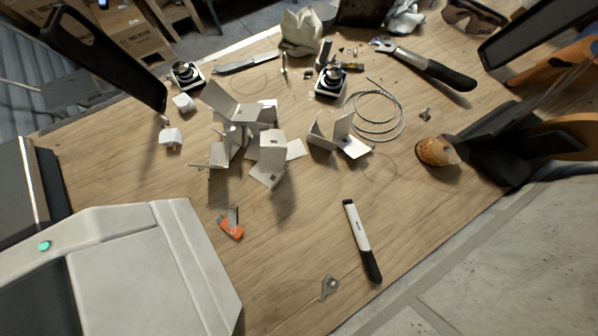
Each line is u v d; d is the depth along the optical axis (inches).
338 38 13.59
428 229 8.93
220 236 9.05
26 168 8.55
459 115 11.08
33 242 4.33
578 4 8.47
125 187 10.03
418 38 13.39
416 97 11.61
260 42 13.64
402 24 13.82
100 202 9.78
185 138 10.99
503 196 9.54
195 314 5.46
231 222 8.90
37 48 45.11
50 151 10.29
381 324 6.94
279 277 8.38
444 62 12.55
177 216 7.69
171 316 4.78
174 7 54.32
